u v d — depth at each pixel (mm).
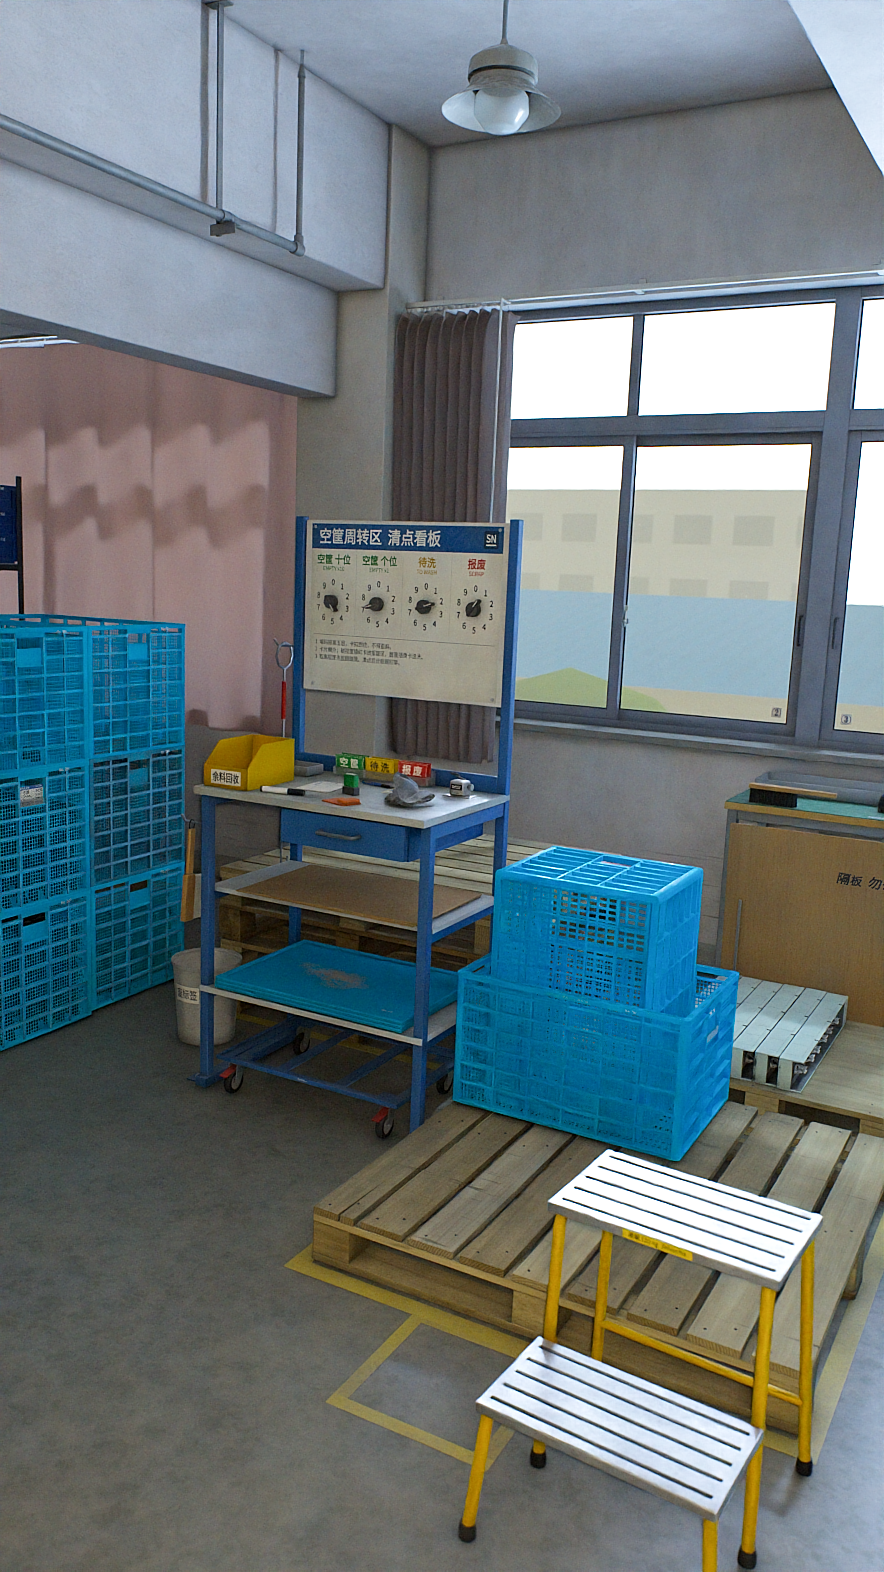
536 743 5137
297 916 3946
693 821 4849
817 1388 2373
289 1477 2086
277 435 5352
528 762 5167
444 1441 2187
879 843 3948
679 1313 2382
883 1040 3892
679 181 4535
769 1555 1960
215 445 5497
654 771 4899
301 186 4175
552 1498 2063
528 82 3407
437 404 4884
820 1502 2078
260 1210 2950
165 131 3709
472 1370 2387
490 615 3469
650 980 3010
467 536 3470
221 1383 2319
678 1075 2954
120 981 4295
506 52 3370
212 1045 3631
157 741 4399
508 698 3461
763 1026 3709
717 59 4048
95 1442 2151
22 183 3537
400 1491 2065
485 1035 3221
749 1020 3756
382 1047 3993
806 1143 3135
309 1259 2747
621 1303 2415
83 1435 2167
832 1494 2098
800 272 4222
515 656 3453
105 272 3855
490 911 3525
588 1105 3145
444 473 4946
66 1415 2216
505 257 4908
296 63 4213
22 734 4128
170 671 4417
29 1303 2544
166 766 4370
